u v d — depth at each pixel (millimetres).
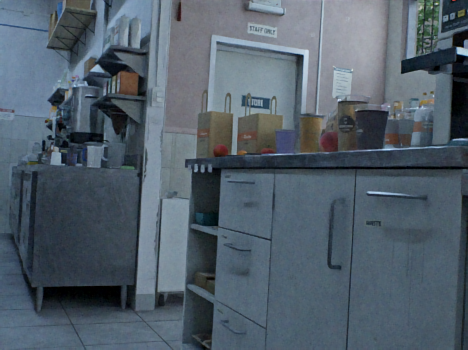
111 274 3477
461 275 1056
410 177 1184
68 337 2859
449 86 1404
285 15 5350
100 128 4138
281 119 2419
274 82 5453
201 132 2473
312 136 2042
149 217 3542
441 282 1088
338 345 1388
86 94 4073
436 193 1113
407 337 1167
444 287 1081
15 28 7340
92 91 4084
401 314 1187
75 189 3387
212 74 5070
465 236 1058
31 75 7423
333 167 1472
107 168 3458
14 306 3443
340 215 1410
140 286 3526
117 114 3592
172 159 4947
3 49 7289
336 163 1421
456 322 1053
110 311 3455
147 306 3539
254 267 1841
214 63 5076
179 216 3674
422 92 5287
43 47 7475
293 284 1605
